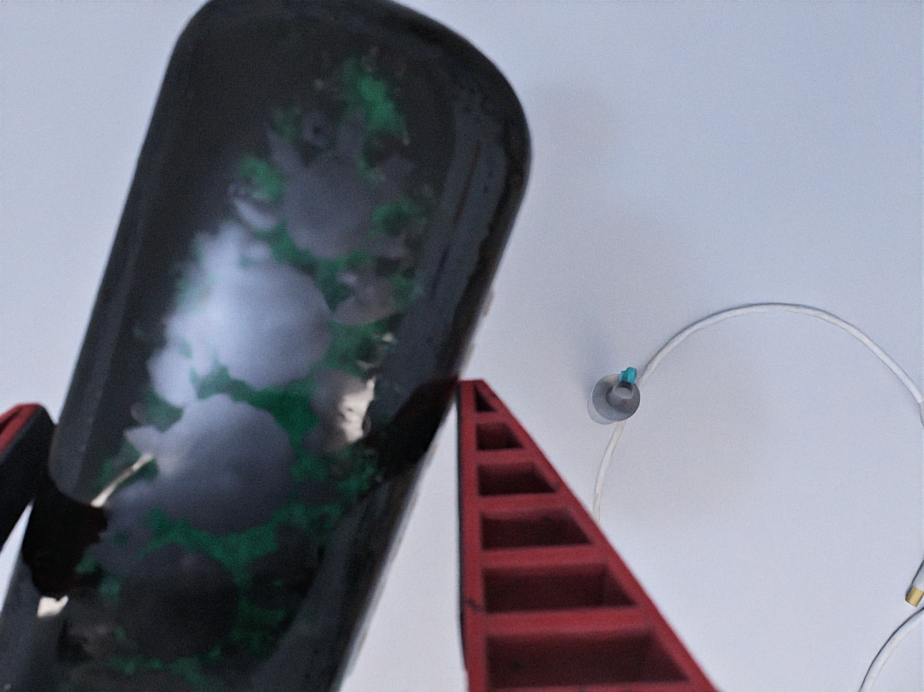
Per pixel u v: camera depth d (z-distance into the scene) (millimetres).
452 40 108
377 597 135
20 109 552
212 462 112
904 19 453
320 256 108
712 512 428
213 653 117
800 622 412
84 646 115
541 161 478
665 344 447
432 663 441
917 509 411
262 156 105
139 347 109
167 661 116
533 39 492
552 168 476
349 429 114
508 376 460
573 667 90
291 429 112
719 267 449
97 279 519
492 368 462
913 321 426
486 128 109
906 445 416
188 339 109
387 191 108
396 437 116
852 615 408
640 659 89
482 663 81
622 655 88
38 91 552
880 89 449
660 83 473
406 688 441
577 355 455
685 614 422
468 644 83
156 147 106
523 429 116
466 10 503
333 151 106
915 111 444
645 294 454
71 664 115
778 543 420
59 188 536
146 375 109
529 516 102
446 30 109
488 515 102
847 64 455
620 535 435
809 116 454
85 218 528
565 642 86
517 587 96
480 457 111
